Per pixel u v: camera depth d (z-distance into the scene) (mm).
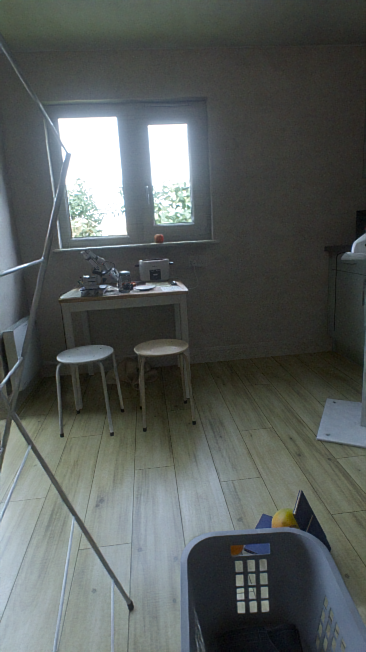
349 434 2002
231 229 3053
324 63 2854
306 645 1021
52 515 1564
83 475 1814
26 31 2399
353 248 1899
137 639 1066
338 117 2950
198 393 2649
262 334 3276
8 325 2561
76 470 1856
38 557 1361
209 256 3082
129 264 3031
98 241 3054
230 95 2836
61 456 1983
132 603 1150
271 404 2420
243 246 3093
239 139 2910
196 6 2241
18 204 2850
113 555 1350
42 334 3081
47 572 1298
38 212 2876
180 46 2714
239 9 2298
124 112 2869
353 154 3023
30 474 1847
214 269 3110
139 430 2198
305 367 3010
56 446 2082
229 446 1982
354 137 2995
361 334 2781
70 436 2178
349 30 2631
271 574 1073
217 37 2618
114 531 1460
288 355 3310
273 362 3162
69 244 3038
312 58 2838
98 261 2462
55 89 2709
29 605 1184
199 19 2381
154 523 1488
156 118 2883
